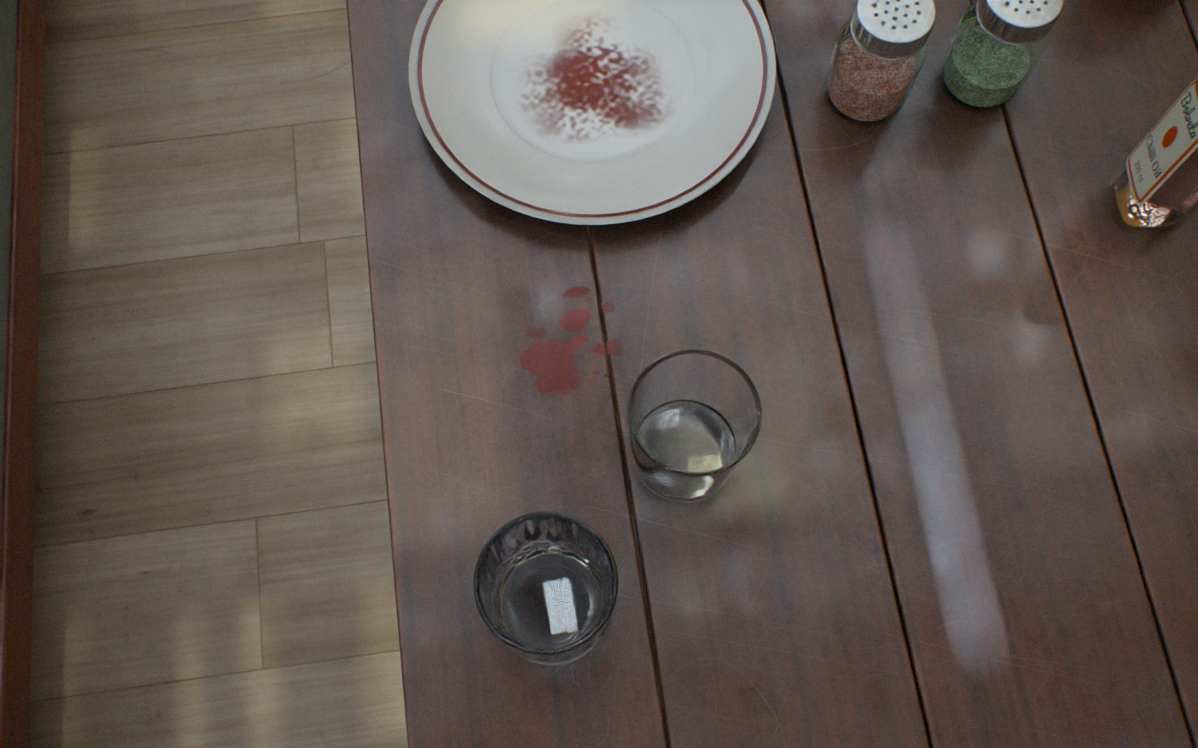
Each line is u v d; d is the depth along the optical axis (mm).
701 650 720
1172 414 770
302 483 1528
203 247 1644
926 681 713
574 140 835
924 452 762
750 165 834
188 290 1622
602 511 750
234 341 1596
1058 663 716
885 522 746
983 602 729
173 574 1488
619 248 812
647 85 850
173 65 1746
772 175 831
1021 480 755
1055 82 856
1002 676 714
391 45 869
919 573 735
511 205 799
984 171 832
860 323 793
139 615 1471
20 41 1532
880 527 751
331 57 1749
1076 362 783
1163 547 740
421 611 729
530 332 791
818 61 863
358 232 1651
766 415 771
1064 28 872
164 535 1505
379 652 1456
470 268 808
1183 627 723
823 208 822
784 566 737
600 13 871
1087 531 744
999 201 824
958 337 789
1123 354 784
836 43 805
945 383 778
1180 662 716
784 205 823
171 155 1694
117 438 1550
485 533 745
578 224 819
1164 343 787
